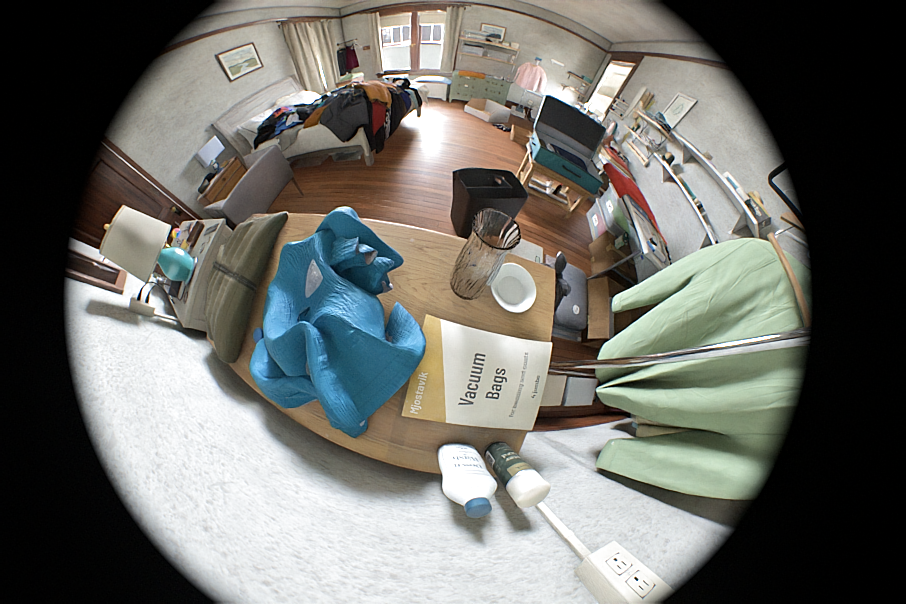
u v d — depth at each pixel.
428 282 0.424
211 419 0.119
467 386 0.340
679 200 0.434
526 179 1.258
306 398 0.308
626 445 0.230
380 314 0.324
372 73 1.730
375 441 0.326
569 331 1.158
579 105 1.218
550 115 0.805
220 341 0.240
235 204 0.651
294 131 0.919
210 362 0.268
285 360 0.242
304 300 0.342
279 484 0.118
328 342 0.272
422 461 0.320
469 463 0.245
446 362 0.354
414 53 1.284
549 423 0.877
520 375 0.351
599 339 0.975
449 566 0.063
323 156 1.540
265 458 0.152
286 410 0.318
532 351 0.372
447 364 0.353
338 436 0.320
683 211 0.423
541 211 1.479
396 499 0.213
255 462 0.125
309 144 1.098
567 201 1.409
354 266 0.324
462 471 0.216
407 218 1.349
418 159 1.563
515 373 0.350
